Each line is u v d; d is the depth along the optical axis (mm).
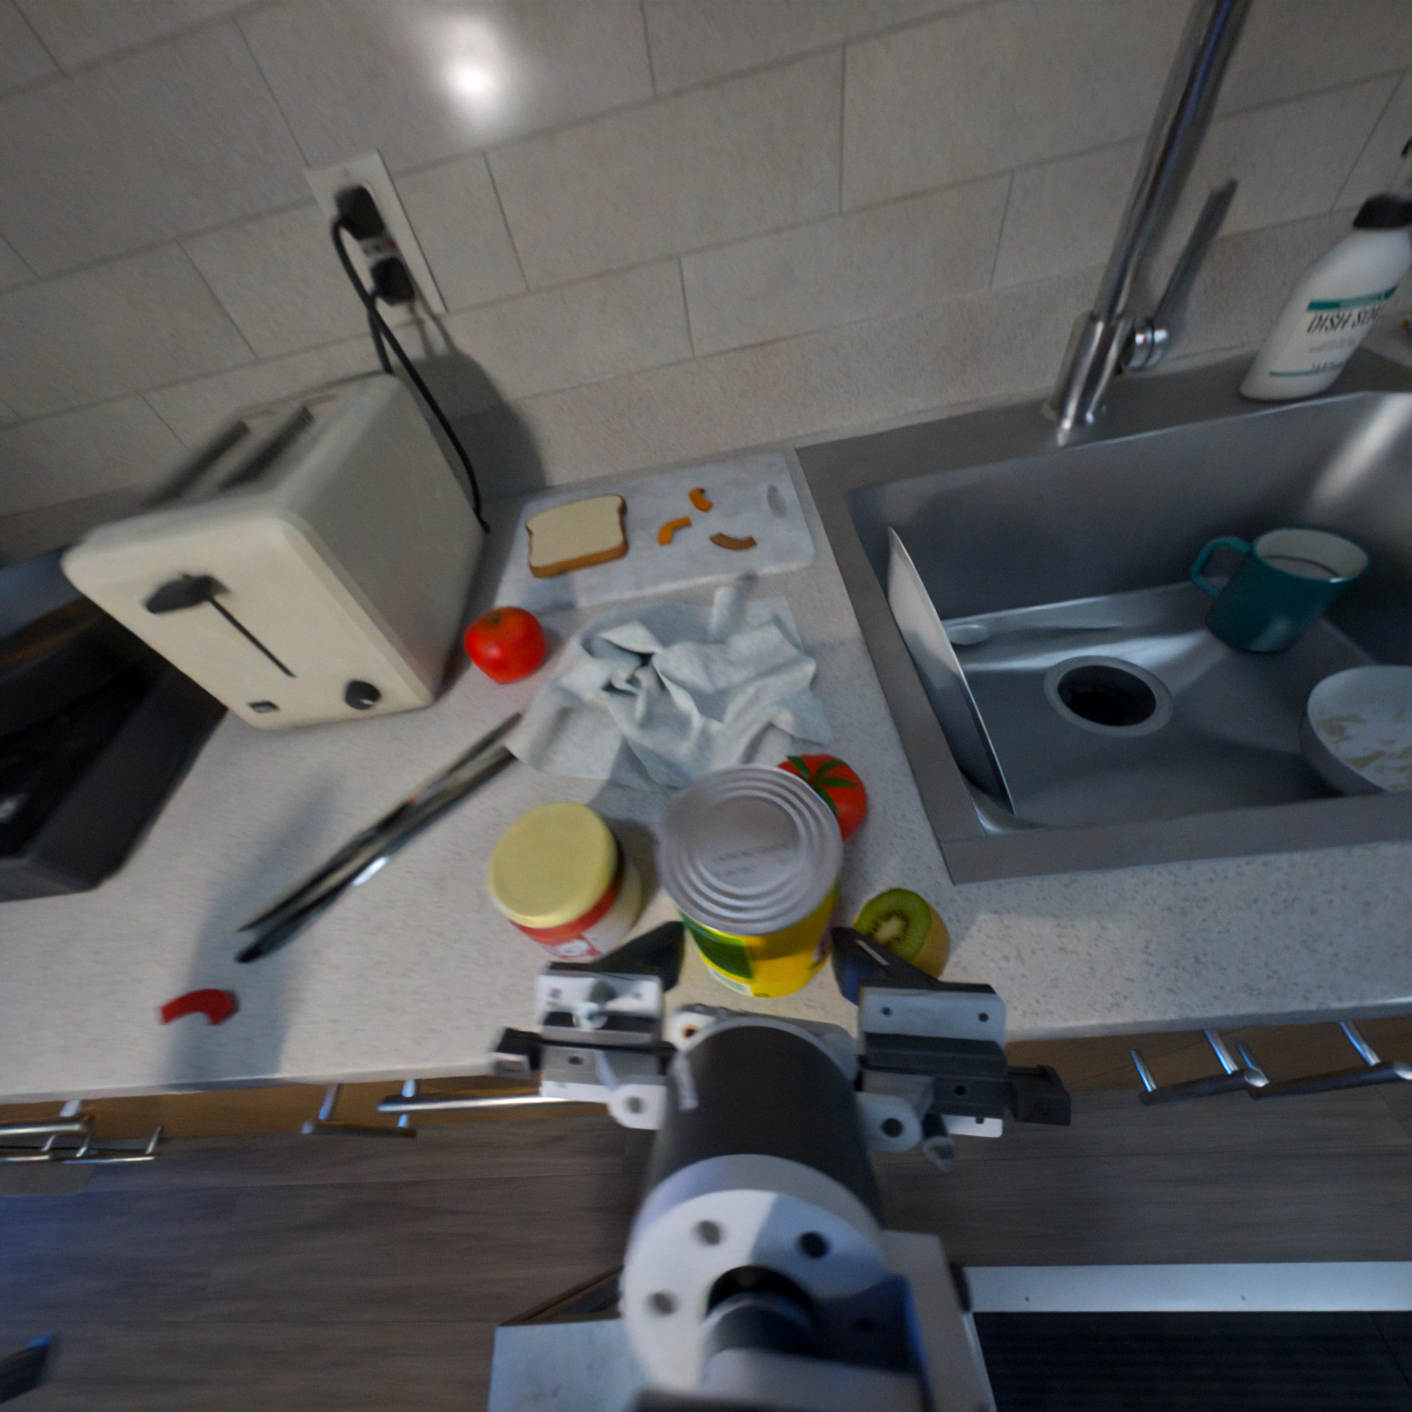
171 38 415
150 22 409
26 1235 1093
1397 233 419
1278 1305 747
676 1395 83
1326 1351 717
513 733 406
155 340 562
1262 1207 809
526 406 608
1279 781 481
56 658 423
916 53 431
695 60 431
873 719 373
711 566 501
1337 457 525
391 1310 920
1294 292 462
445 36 418
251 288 532
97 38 414
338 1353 900
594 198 490
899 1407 91
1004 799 389
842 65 435
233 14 408
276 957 347
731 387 599
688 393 603
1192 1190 832
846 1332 106
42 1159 735
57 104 439
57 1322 996
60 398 601
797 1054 146
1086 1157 876
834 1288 106
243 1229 1031
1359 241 429
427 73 432
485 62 428
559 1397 505
